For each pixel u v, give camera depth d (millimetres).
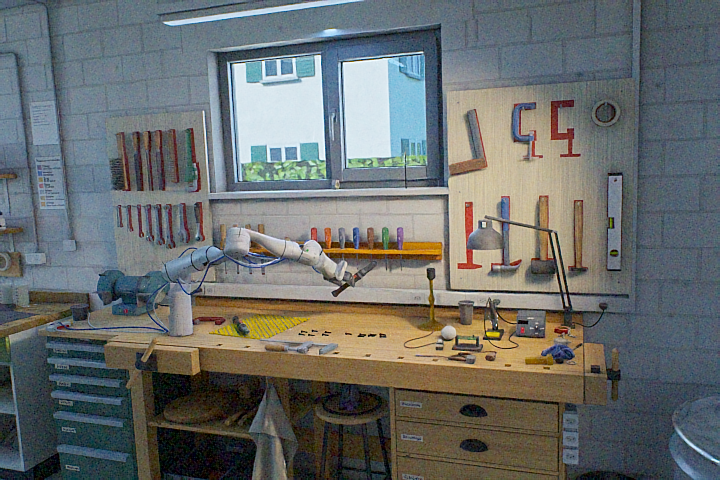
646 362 2590
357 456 3009
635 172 2478
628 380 2624
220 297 3251
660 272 2525
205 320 2937
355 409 2606
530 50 2576
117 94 3295
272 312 3062
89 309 3548
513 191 2643
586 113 2506
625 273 2538
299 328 2739
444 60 2699
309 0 2394
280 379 2522
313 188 3103
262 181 3196
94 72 3325
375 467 3080
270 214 3087
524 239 2655
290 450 2539
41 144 3507
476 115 2652
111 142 3307
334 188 2991
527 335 2458
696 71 2387
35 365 3197
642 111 2467
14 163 3599
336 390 3095
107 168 3381
